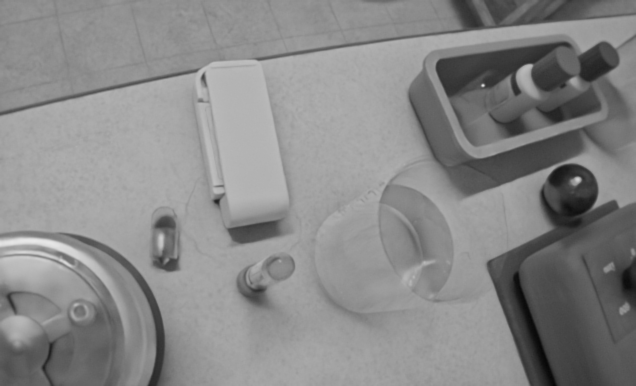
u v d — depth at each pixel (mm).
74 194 252
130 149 270
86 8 1199
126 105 276
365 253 217
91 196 255
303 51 327
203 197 277
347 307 279
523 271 303
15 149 247
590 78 334
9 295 130
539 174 370
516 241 343
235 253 274
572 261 271
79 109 266
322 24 1433
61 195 250
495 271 321
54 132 257
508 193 353
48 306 133
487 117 361
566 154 387
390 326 293
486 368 307
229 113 259
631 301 274
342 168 311
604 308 265
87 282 136
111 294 143
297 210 293
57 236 143
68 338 132
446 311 308
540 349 316
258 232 282
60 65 1136
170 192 271
